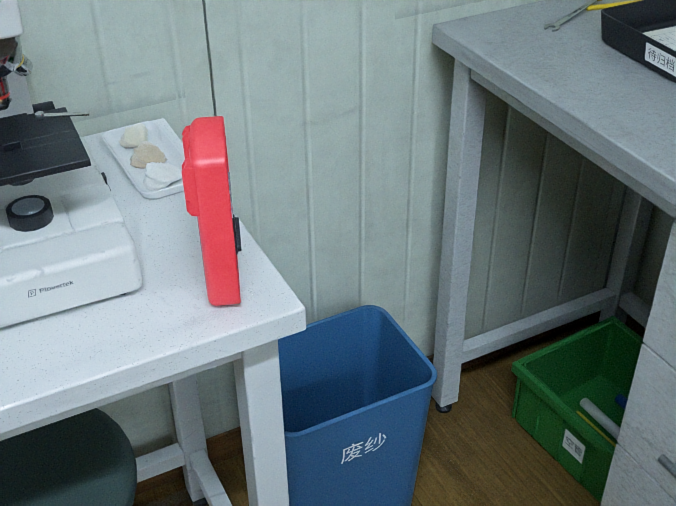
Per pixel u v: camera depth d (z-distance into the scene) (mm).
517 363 1667
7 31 746
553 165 1670
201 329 851
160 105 1233
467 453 1687
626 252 1763
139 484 1605
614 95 1125
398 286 1652
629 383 1774
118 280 869
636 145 1023
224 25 1213
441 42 1310
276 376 952
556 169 1680
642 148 1017
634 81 1156
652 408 1156
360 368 1593
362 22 1312
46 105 958
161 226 991
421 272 1661
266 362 934
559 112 1107
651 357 1130
